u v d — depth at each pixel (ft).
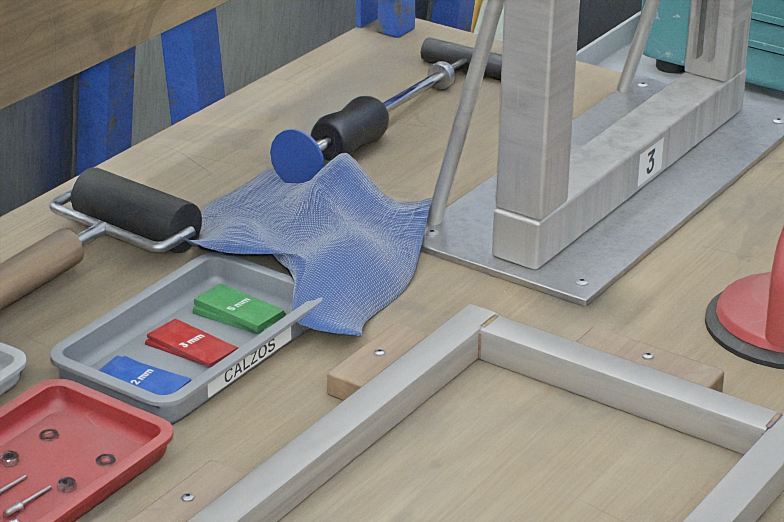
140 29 5.023
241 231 4.567
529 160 4.520
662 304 4.540
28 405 4.049
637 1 11.045
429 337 4.242
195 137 5.313
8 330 4.408
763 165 5.195
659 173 5.090
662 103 5.176
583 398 4.183
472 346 4.272
